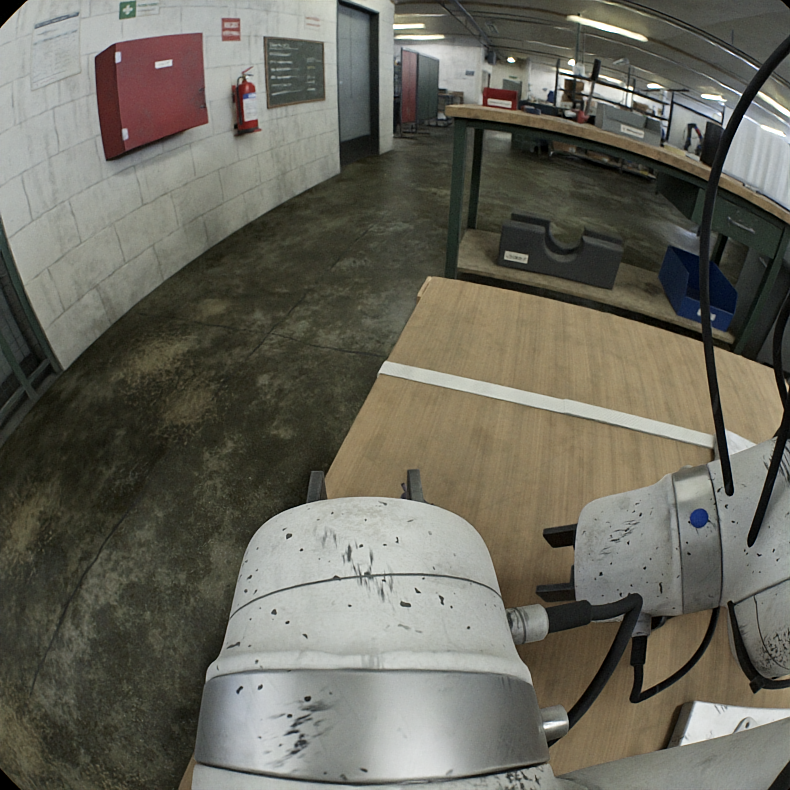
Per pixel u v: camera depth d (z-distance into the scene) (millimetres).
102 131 1120
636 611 92
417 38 8673
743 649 89
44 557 768
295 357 1439
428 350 433
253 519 965
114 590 759
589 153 5273
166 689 602
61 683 507
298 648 64
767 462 119
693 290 1651
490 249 1771
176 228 1922
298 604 74
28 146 765
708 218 115
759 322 1367
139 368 1402
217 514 967
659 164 998
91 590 741
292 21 1952
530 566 259
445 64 9955
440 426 355
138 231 1649
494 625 78
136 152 1407
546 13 4546
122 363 1428
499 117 1071
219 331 1570
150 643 679
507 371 411
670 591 132
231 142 2075
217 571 849
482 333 458
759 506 106
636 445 338
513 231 1505
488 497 303
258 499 1010
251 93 1842
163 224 1811
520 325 473
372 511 98
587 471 318
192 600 784
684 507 139
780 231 899
